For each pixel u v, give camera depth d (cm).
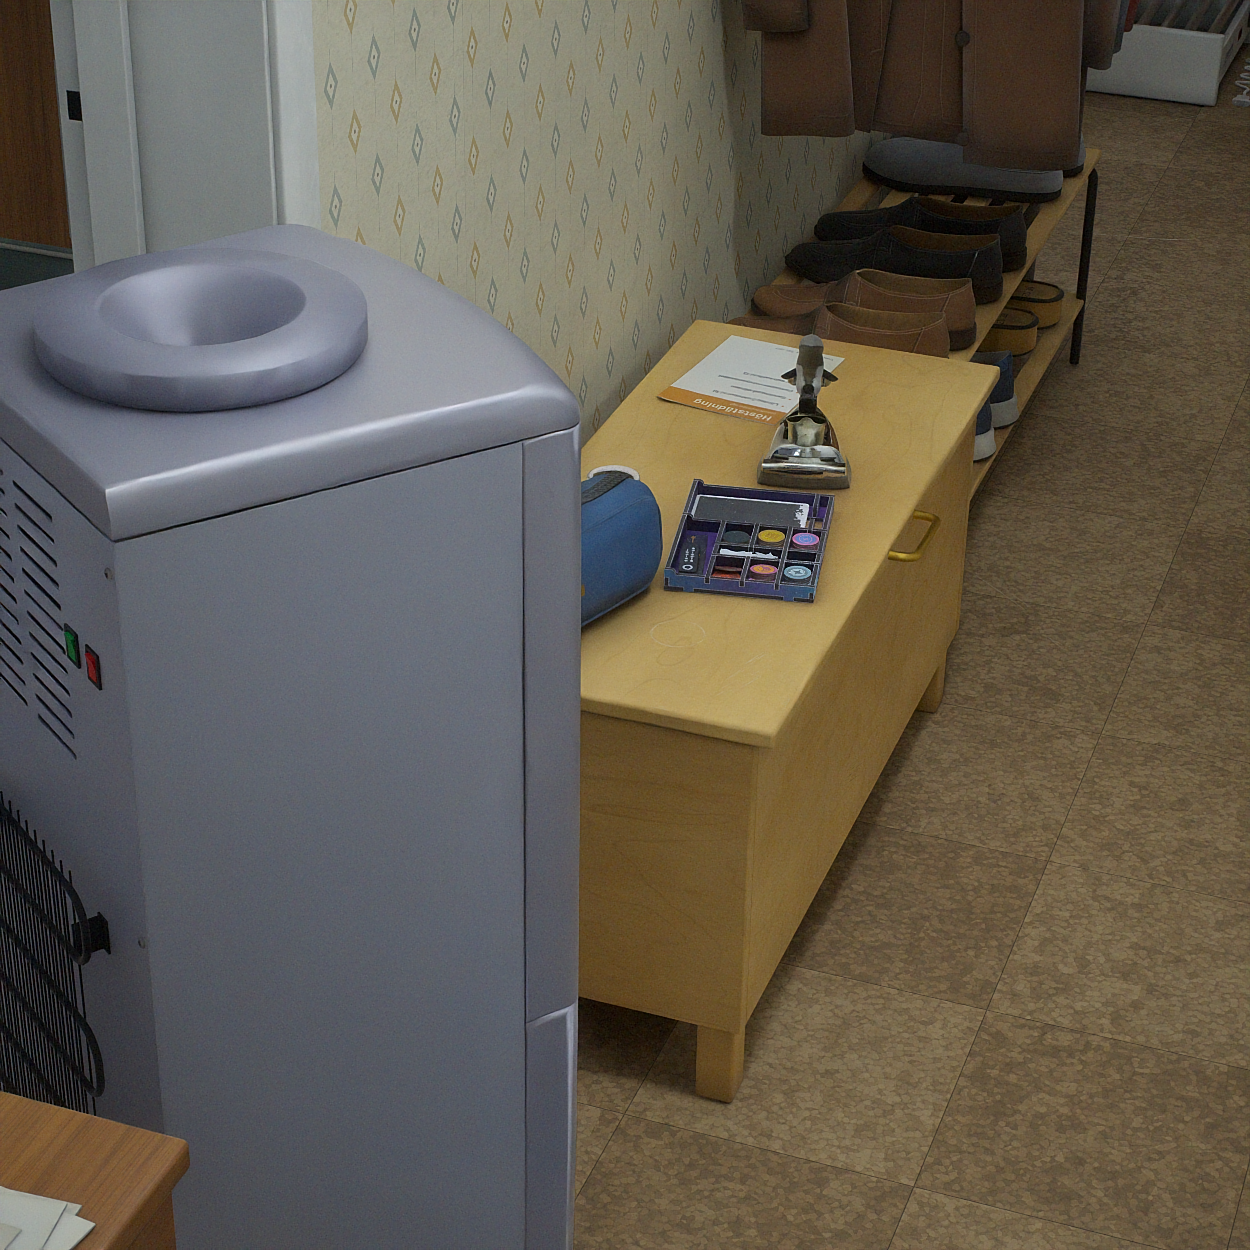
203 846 185.1
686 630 264.9
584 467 296.1
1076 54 312.1
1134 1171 265.6
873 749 303.1
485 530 186.4
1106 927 301.2
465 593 187.8
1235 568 375.8
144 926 185.7
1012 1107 273.8
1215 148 527.7
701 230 343.4
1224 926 301.7
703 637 263.7
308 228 209.3
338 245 206.0
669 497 290.0
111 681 178.0
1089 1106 274.2
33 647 189.8
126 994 193.1
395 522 182.0
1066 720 339.7
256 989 193.1
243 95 223.8
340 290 190.7
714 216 347.6
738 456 299.1
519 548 188.7
